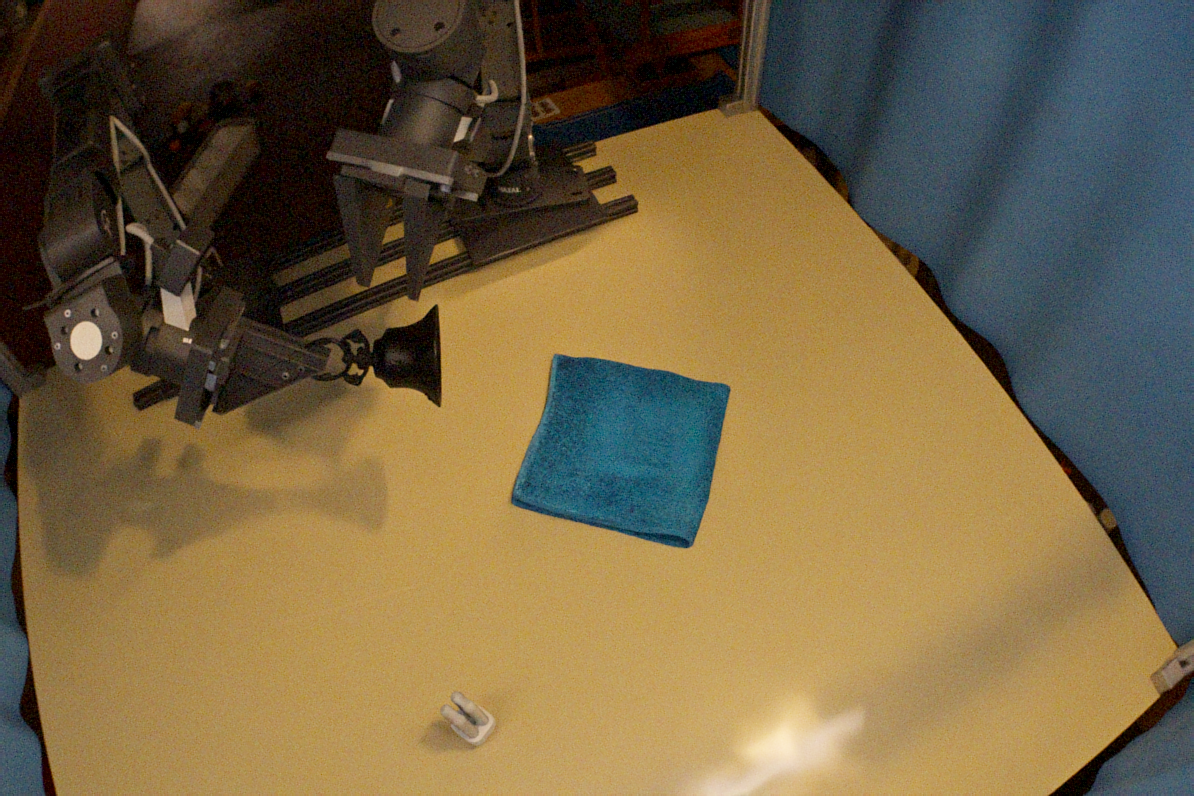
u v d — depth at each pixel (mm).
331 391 920
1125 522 808
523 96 859
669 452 863
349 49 2899
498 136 910
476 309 985
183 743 684
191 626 756
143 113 2774
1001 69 742
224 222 2352
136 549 801
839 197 1101
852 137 1064
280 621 766
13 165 1618
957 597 785
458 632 768
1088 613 767
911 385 928
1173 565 728
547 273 1017
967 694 728
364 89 2724
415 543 819
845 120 1064
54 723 675
